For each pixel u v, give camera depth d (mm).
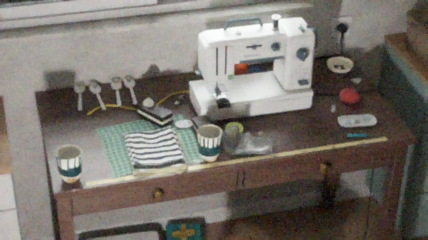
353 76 3180
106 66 3072
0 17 2918
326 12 3207
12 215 2780
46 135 2817
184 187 2731
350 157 2859
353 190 3730
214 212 3575
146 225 3511
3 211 2762
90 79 3082
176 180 2668
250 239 2847
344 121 2916
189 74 3166
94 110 2942
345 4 3212
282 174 2817
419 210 3359
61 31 2937
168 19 3030
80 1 2966
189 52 3136
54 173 2646
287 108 2948
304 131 2869
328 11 3207
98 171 2660
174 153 2717
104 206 2683
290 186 3631
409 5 3295
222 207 3579
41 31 2934
